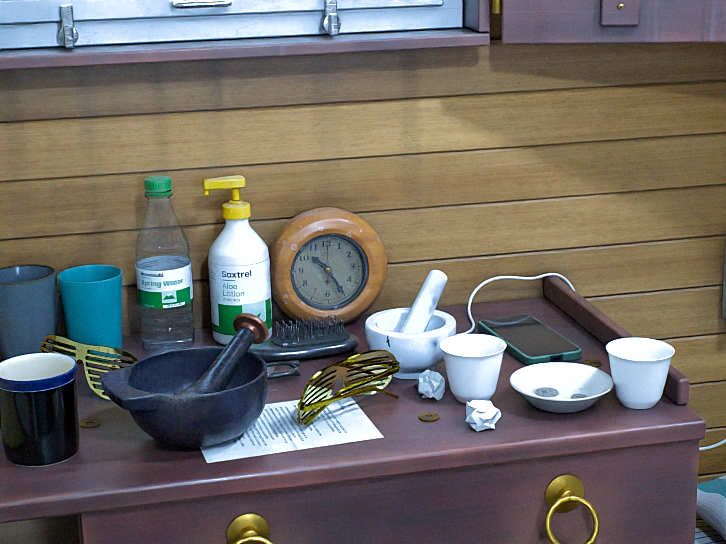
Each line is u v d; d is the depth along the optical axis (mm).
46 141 1581
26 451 1287
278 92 1627
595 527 1353
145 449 1329
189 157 1624
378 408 1417
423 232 1718
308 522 1310
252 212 1660
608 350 1407
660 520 1401
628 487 1382
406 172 1691
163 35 1569
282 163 1658
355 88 1647
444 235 1725
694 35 1557
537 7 1569
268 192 1658
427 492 1331
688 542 1416
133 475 1272
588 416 1384
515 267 1760
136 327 1667
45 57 1490
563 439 1336
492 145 1707
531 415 1390
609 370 1509
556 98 1709
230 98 1616
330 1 1575
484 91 1685
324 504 1309
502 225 1740
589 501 1376
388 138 1673
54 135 1581
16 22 1513
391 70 1651
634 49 1714
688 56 1733
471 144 1700
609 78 1717
